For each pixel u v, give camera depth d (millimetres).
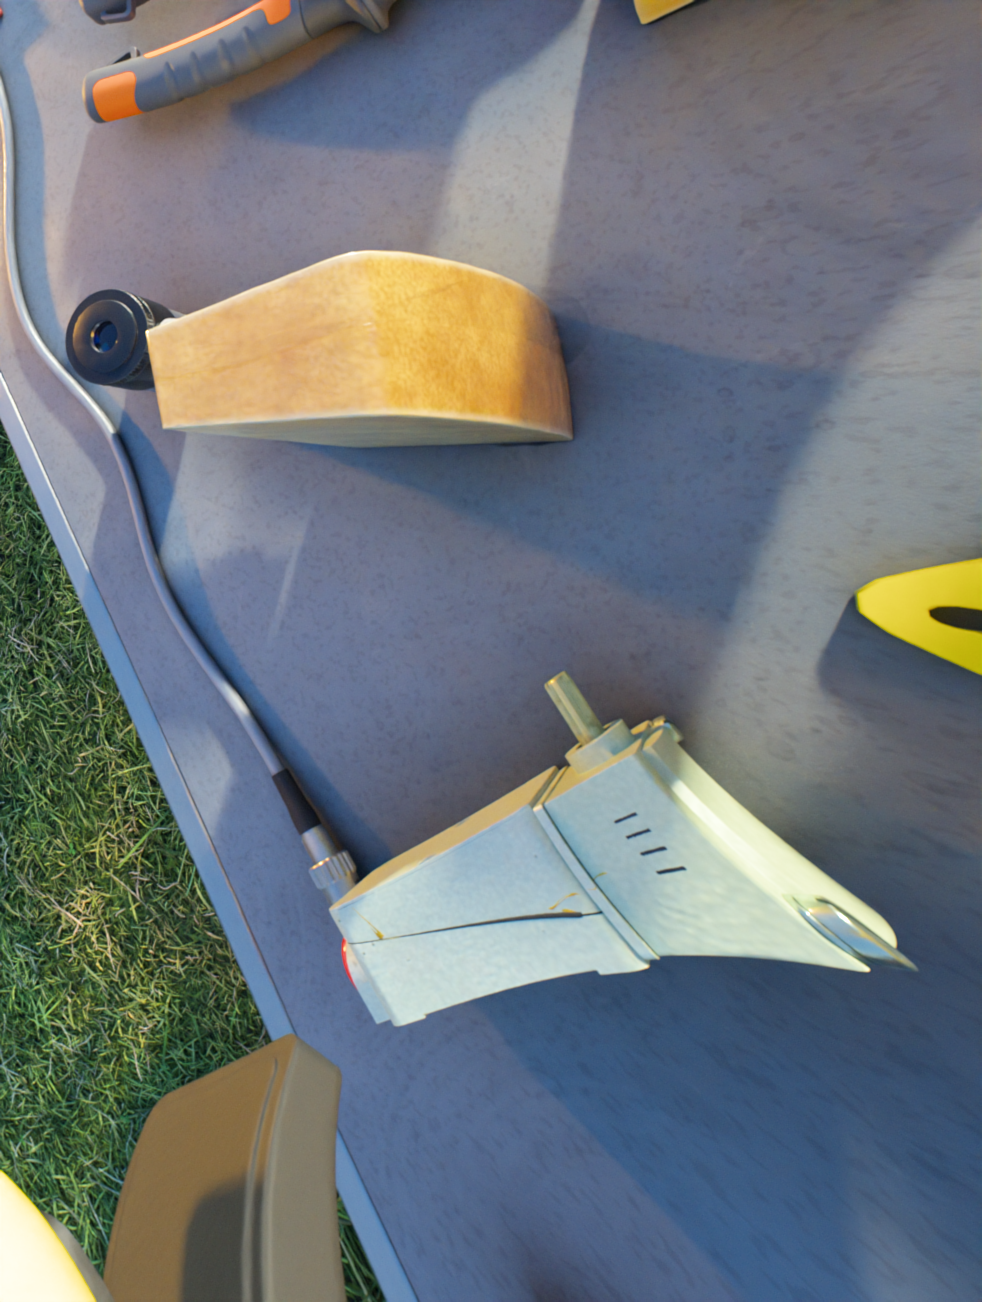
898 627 183
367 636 273
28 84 393
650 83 218
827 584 191
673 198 213
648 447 217
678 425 211
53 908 1116
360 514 276
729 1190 209
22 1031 1142
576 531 230
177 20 336
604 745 195
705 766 203
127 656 338
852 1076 197
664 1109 212
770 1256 208
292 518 293
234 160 316
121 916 1039
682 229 211
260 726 297
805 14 203
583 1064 220
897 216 191
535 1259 232
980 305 185
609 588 222
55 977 1084
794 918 168
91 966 1068
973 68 191
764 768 197
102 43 363
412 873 216
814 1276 206
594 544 226
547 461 237
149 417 336
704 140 209
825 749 192
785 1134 203
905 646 187
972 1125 192
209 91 325
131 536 339
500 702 242
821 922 167
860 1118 198
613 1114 218
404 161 271
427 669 258
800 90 201
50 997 1111
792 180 199
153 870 1014
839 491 191
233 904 298
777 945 170
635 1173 217
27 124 392
